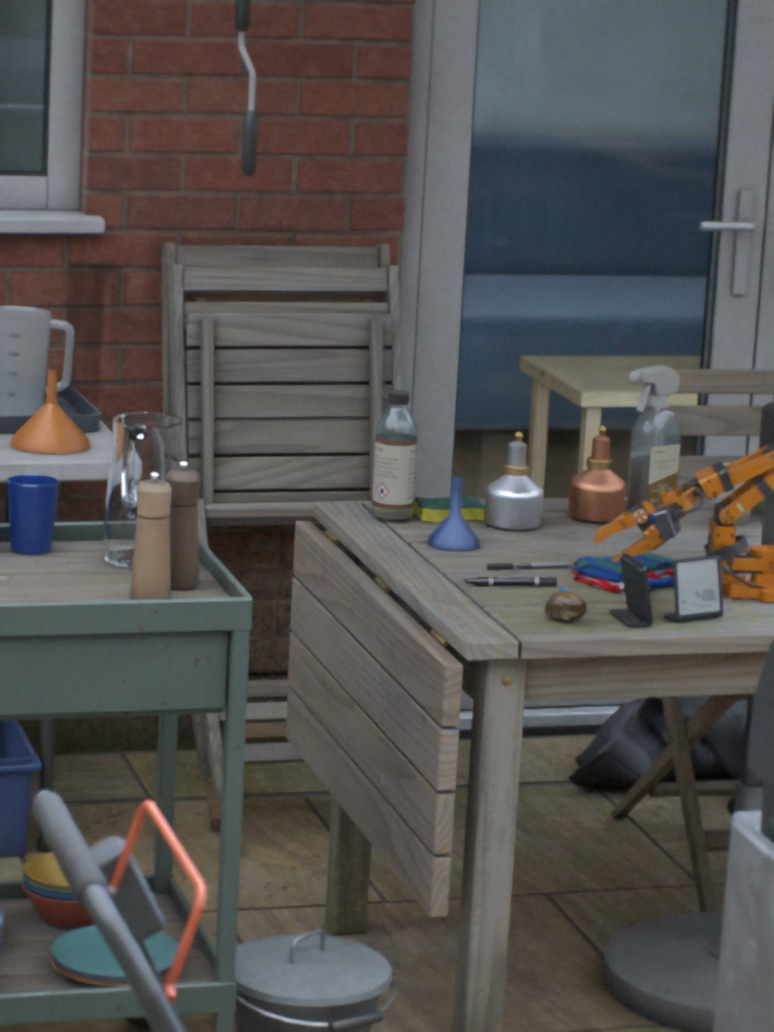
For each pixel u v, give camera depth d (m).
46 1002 4.191
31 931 4.477
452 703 4.295
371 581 4.708
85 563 4.361
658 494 5.079
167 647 4.123
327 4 5.835
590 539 4.915
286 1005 4.346
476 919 4.432
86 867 2.679
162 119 5.803
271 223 5.913
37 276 5.814
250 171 5.639
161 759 4.600
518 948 5.162
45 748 5.466
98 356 5.888
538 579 4.591
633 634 4.362
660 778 5.638
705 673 4.452
